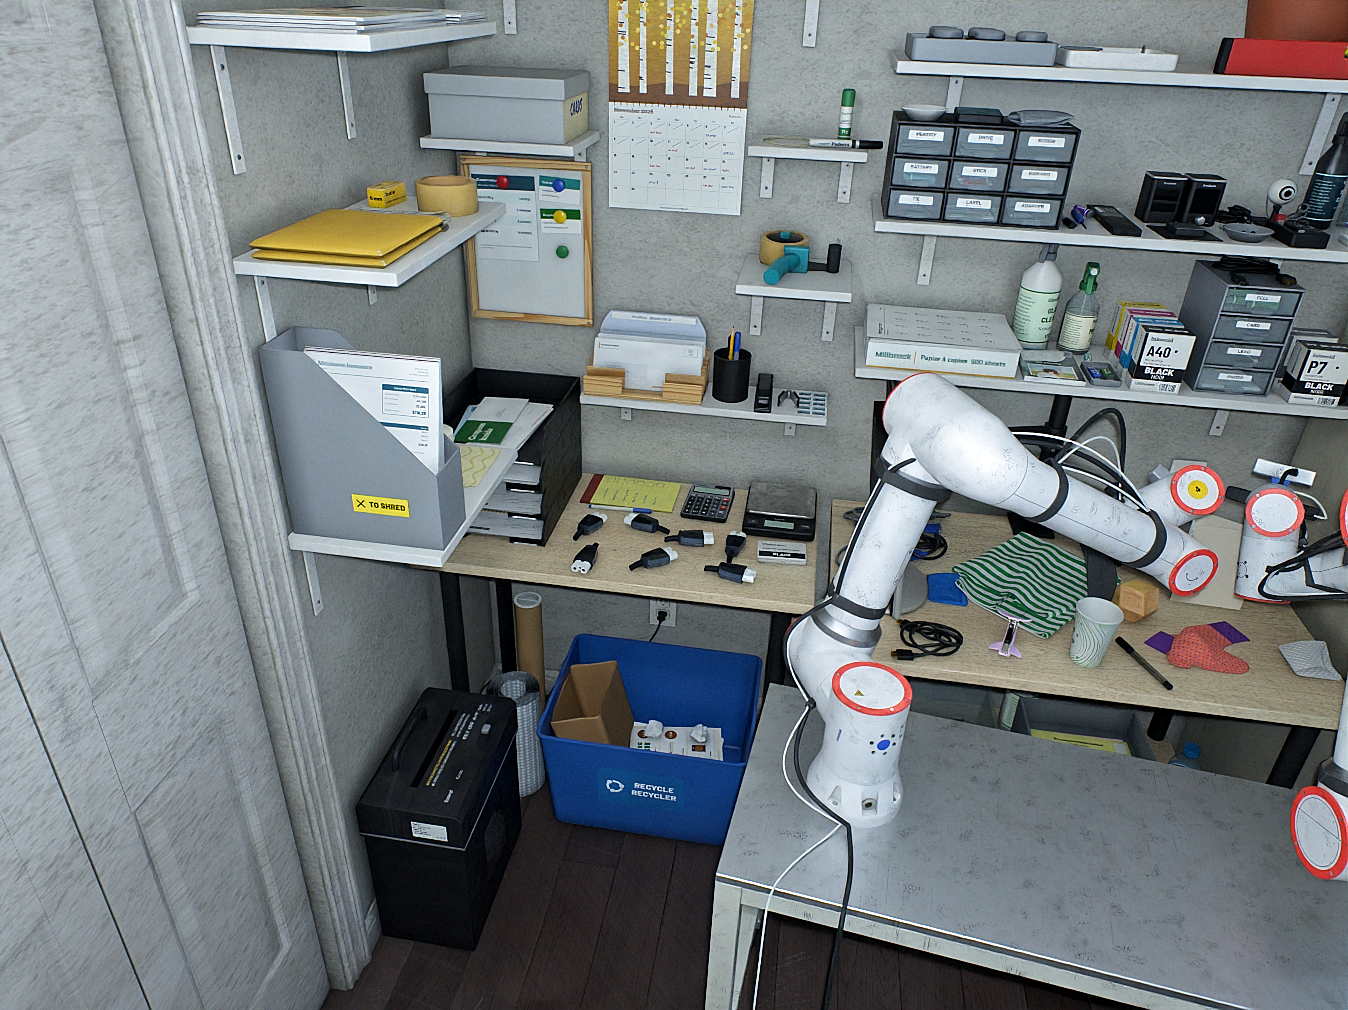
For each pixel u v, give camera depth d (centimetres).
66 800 110.6
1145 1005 121.8
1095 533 127.8
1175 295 188.6
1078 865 135.5
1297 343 169.7
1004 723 229.1
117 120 106.9
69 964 113.6
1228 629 179.5
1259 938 125.9
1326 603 180.6
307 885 173.3
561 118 171.4
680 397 201.7
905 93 179.0
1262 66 146.6
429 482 138.9
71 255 102.6
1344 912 129.9
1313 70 145.8
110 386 110.4
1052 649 172.8
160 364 118.4
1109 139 177.1
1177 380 171.7
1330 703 161.8
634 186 195.2
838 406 211.9
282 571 144.8
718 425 219.0
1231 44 145.9
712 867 217.0
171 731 128.4
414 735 194.9
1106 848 138.4
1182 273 186.4
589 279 205.6
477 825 188.6
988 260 191.3
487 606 253.1
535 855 218.4
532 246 204.7
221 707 139.6
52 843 108.7
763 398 197.8
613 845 221.6
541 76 171.9
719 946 139.7
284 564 144.6
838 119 183.2
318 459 140.2
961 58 152.2
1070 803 145.8
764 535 203.8
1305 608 187.6
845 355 205.9
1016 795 146.9
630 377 206.2
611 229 200.9
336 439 137.9
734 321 206.3
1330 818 120.4
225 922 147.1
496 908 205.8
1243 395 173.3
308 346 142.1
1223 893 132.0
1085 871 134.6
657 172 193.1
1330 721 158.8
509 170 197.6
